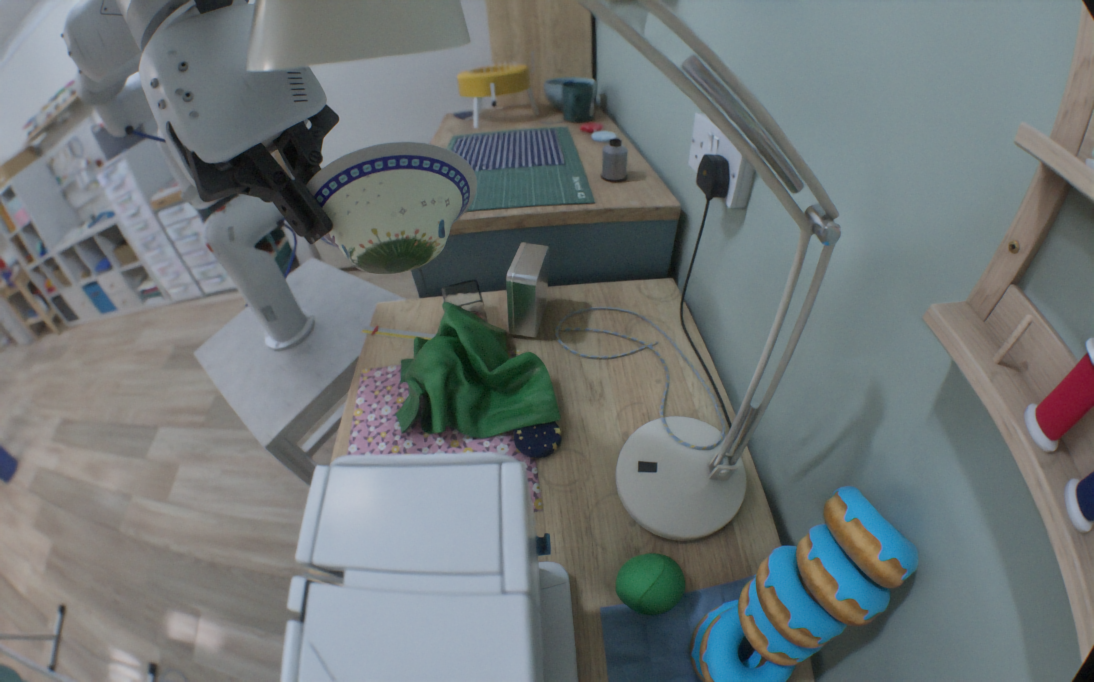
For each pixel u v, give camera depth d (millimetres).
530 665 106
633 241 658
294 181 199
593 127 881
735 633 242
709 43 423
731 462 380
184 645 731
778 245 381
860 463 261
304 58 118
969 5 82
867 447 254
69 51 114
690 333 588
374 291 844
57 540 869
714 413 484
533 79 1114
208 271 1953
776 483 402
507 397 523
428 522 146
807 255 331
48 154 1370
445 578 129
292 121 194
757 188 403
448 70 1680
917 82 151
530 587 130
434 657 108
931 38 123
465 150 838
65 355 1850
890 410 229
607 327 610
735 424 326
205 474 1212
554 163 739
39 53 857
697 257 612
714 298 565
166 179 1681
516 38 1012
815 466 328
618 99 930
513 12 950
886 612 191
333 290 863
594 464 452
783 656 196
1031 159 84
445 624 117
